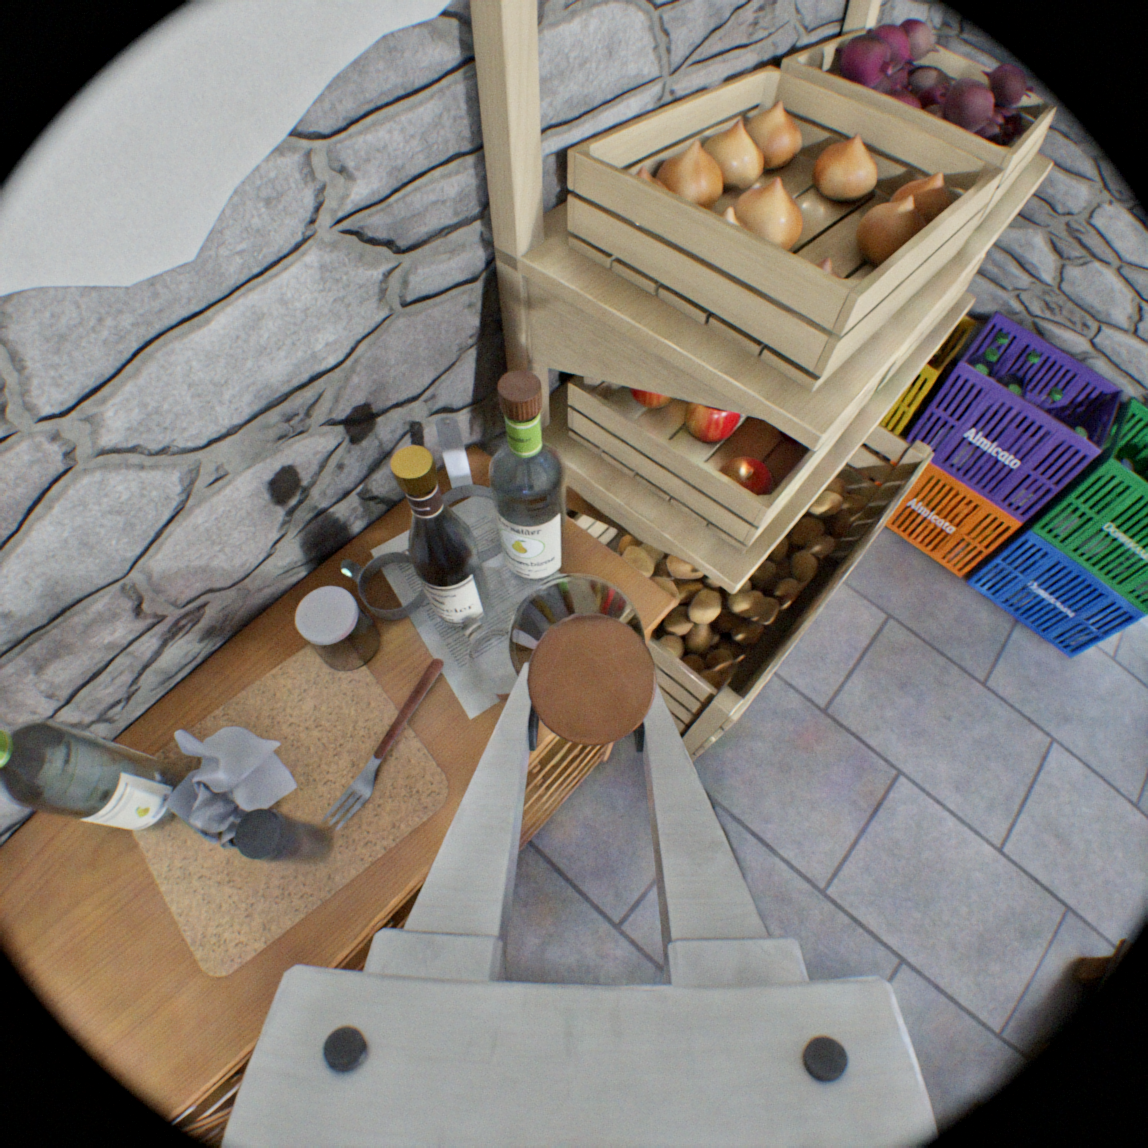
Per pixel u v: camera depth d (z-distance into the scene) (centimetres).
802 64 63.4
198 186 36.4
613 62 56.3
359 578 67.8
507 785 14.5
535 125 49.4
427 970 10.0
